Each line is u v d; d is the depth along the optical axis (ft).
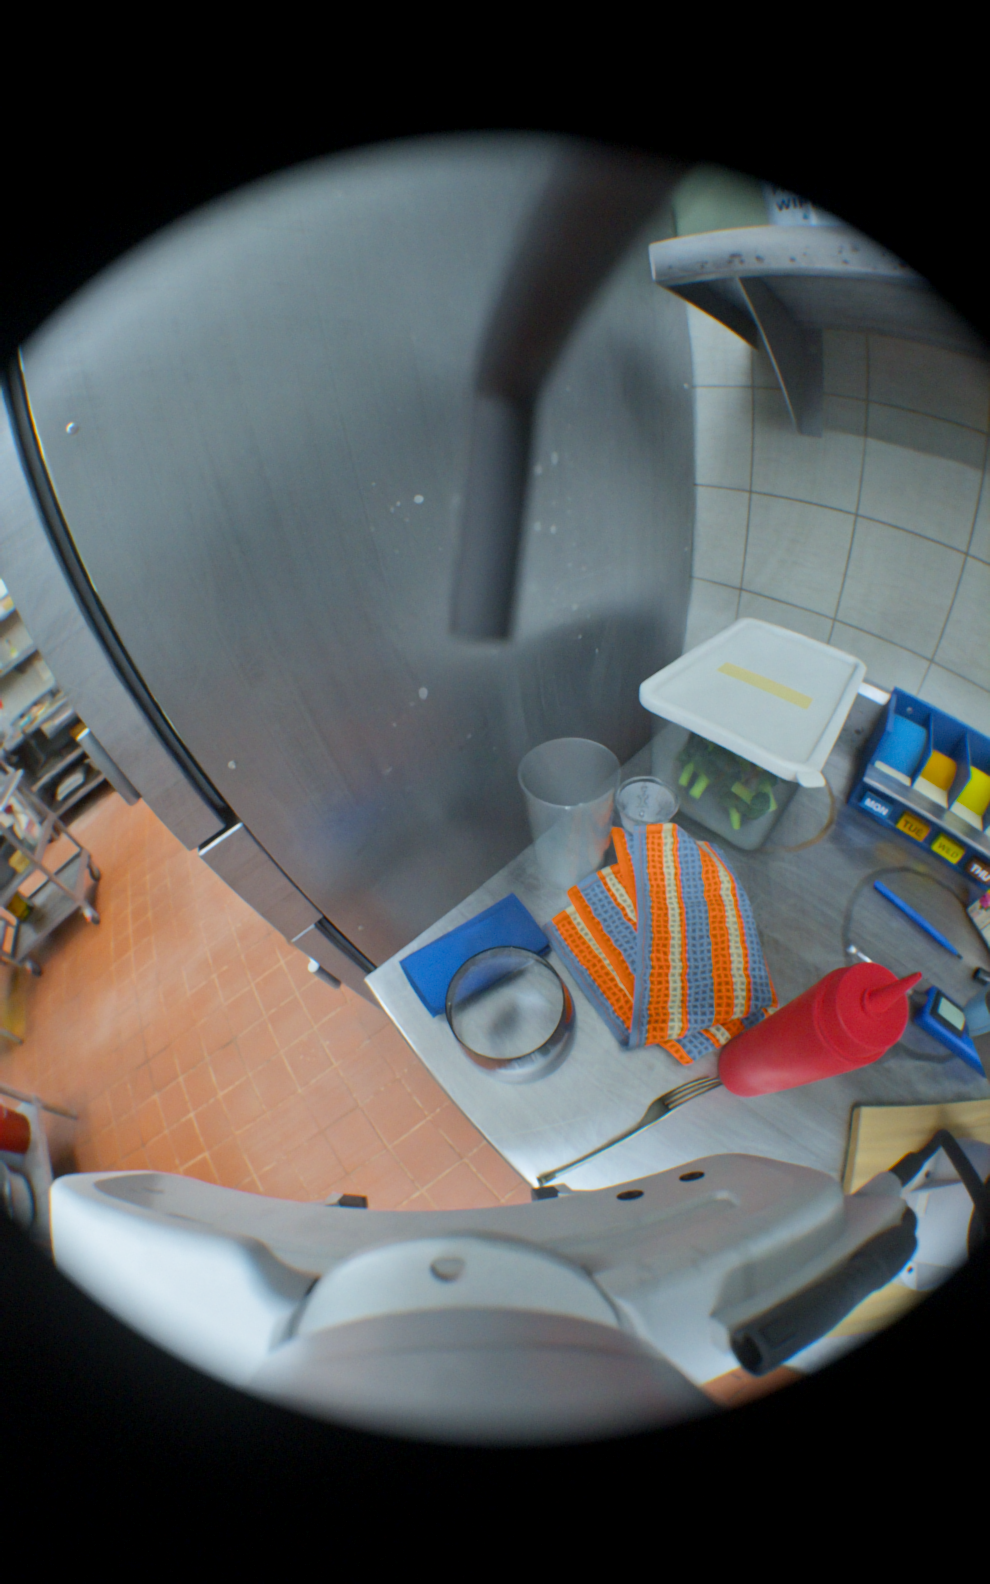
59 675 0.448
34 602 0.356
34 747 6.806
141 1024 3.567
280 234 0.217
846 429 0.842
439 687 1.110
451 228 0.360
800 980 0.918
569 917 1.175
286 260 0.272
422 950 1.110
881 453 0.799
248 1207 0.198
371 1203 2.330
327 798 1.021
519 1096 0.852
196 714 0.690
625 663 1.718
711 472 1.407
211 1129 2.713
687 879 1.137
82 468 0.306
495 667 1.218
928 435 0.601
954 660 0.999
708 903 1.066
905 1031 0.698
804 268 0.247
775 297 0.495
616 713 1.863
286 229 0.214
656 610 1.695
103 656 0.504
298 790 0.950
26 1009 3.412
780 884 1.152
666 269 0.438
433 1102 3.051
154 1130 2.564
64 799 7.043
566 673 1.469
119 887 5.411
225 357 0.356
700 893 1.102
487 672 1.205
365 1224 0.215
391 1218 0.235
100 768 0.573
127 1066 3.098
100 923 4.824
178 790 0.730
